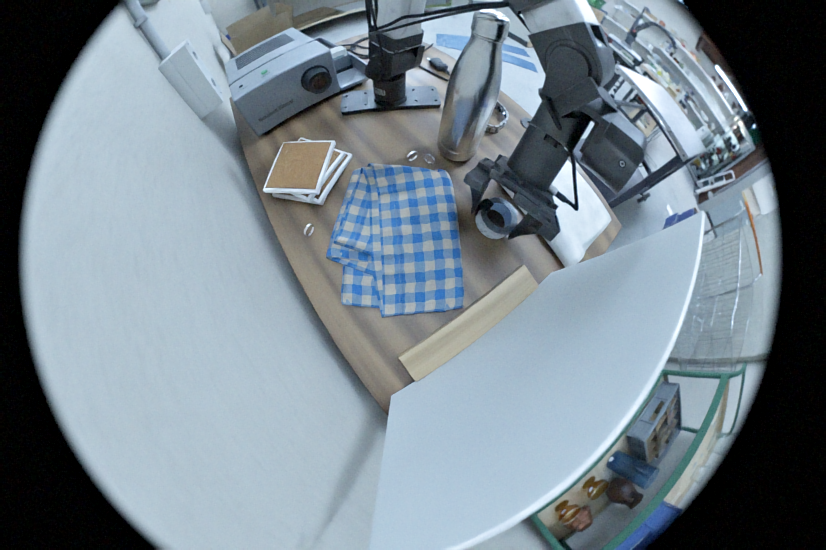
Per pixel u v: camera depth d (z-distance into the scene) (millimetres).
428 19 146
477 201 290
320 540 59
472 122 270
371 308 317
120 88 58
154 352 69
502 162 231
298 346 252
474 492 62
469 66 195
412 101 396
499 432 96
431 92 404
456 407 155
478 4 111
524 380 129
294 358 225
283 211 353
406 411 202
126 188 82
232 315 166
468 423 123
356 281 321
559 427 69
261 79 282
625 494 238
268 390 149
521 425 89
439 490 74
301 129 396
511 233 320
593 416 59
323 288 323
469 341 287
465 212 349
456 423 132
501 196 355
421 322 312
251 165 379
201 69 192
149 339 70
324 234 342
